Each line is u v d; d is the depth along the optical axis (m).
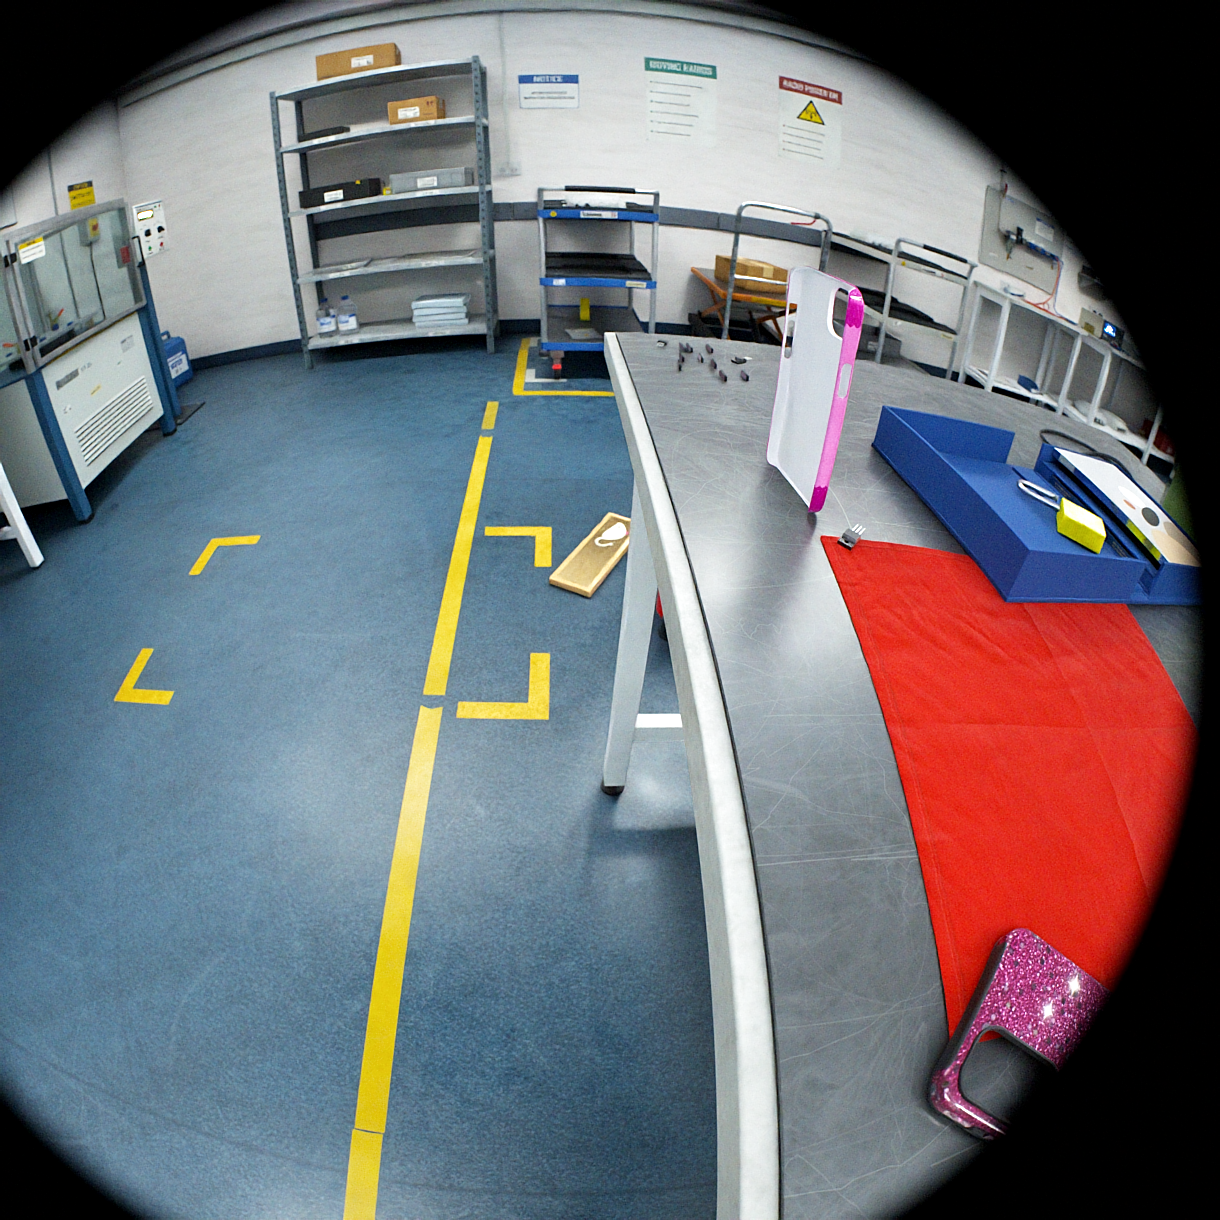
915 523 0.344
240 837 1.120
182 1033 0.809
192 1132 0.671
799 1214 0.101
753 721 0.237
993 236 2.389
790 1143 0.120
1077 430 0.554
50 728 1.321
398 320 3.324
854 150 2.284
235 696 1.398
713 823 0.212
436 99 2.145
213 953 0.934
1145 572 0.284
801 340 0.321
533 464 2.150
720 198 2.709
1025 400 3.200
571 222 2.924
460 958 0.951
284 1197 0.609
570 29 1.992
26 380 1.616
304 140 2.251
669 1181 0.640
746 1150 0.124
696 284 3.134
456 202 2.854
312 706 1.370
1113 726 0.210
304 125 2.423
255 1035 0.827
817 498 0.334
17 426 1.760
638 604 0.840
